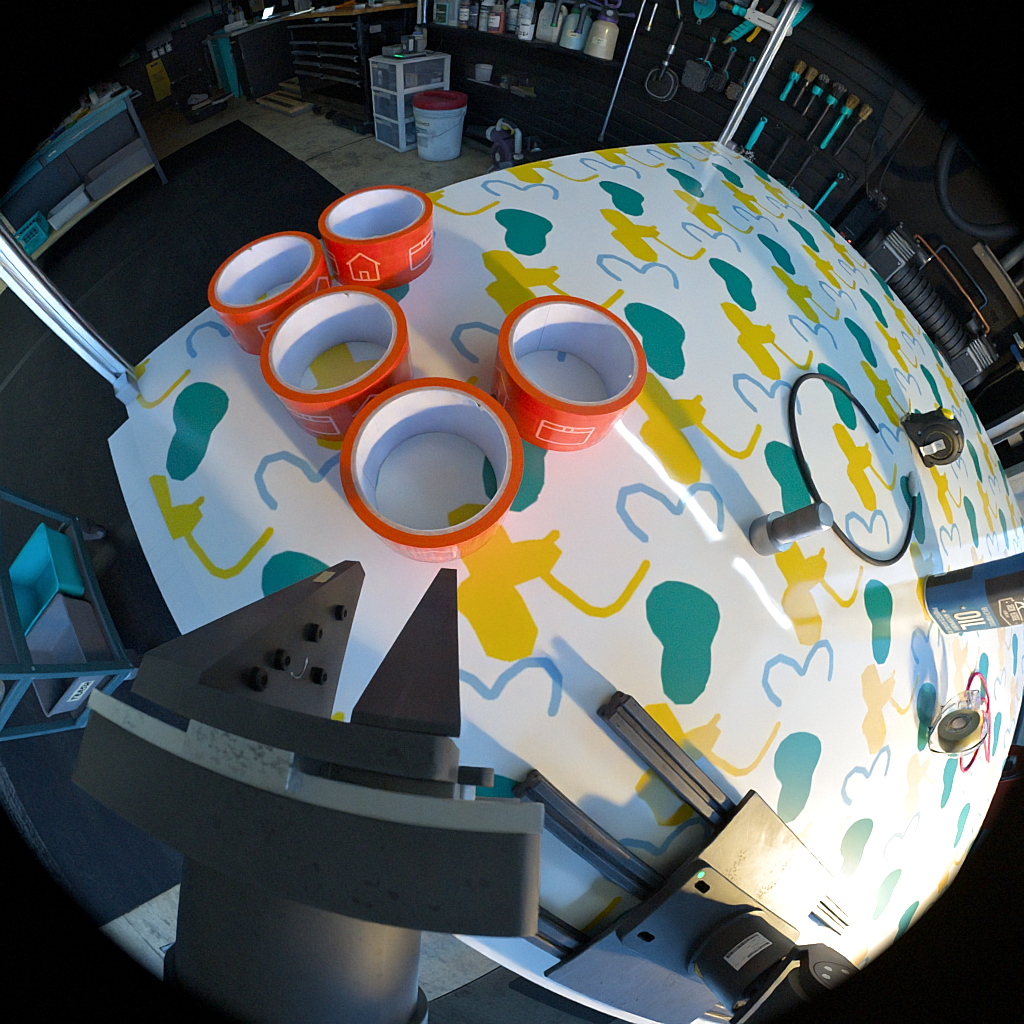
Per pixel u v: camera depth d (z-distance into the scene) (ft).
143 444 0.735
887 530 0.919
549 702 0.692
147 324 4.023
